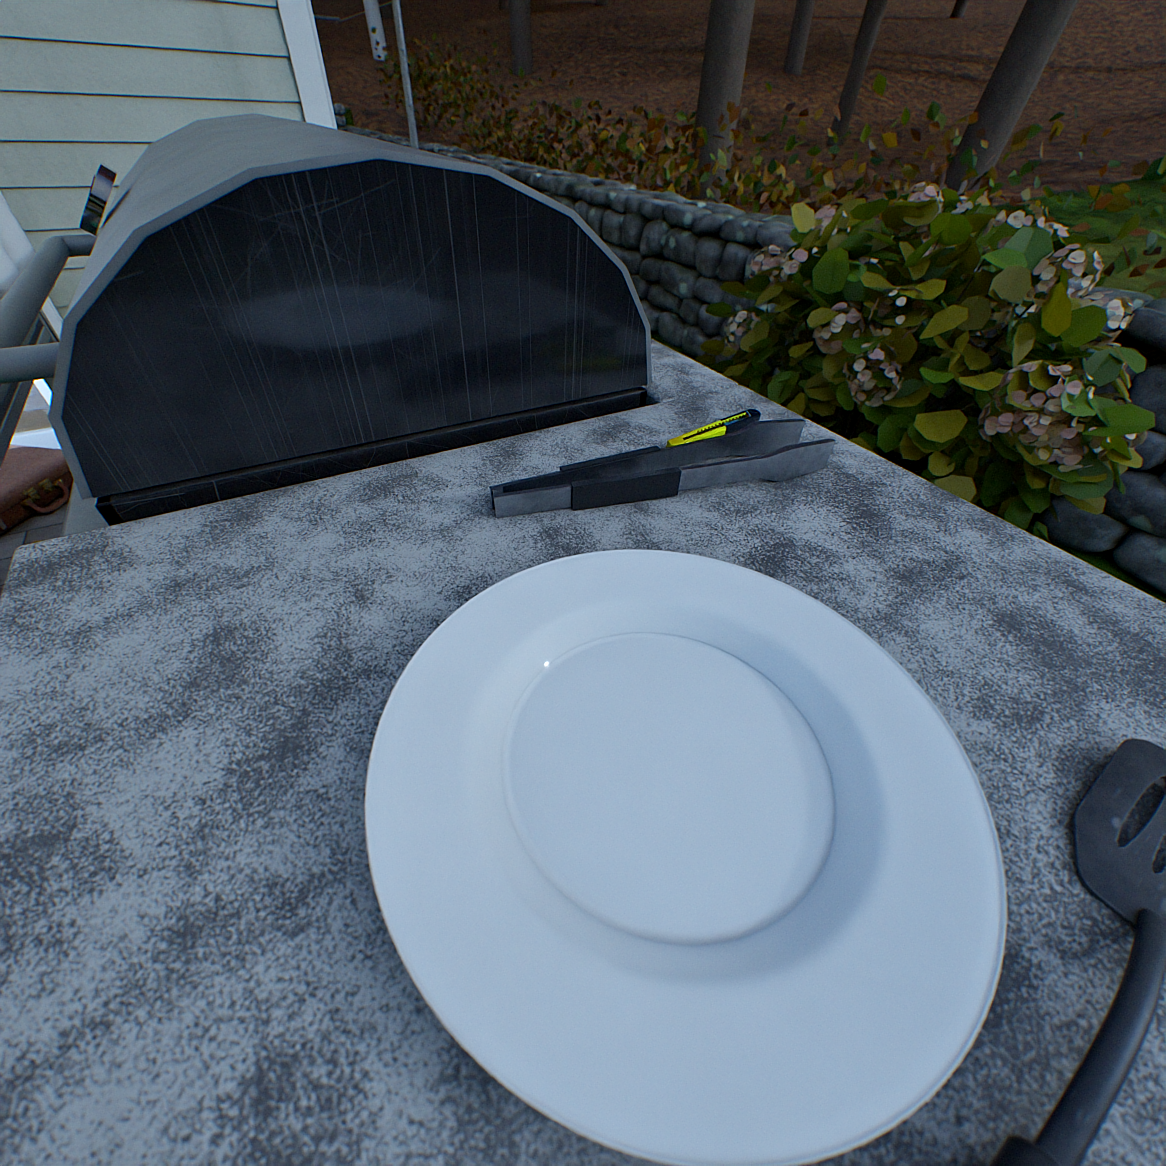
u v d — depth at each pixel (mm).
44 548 355
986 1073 175
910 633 324
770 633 293
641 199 3299
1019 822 238
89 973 186
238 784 239
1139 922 204
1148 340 1581
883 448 1678
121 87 1633
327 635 306
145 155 668
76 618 309
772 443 482
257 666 288
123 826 224
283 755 250
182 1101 164
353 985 186
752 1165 141
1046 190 3607
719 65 4739
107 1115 161
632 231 3354
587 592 311
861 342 1622
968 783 225
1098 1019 187
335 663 292
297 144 390
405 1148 158
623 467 432
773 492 440
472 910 186
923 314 1508
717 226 2826
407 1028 178
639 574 323
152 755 248
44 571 338
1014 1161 150
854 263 1611
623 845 219
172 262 318
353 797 236
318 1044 174
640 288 3471
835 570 367
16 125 1581
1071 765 261
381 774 219
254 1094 165
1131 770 250
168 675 282
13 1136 157
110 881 208
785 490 443
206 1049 173
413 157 345
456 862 198
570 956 179
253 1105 163
